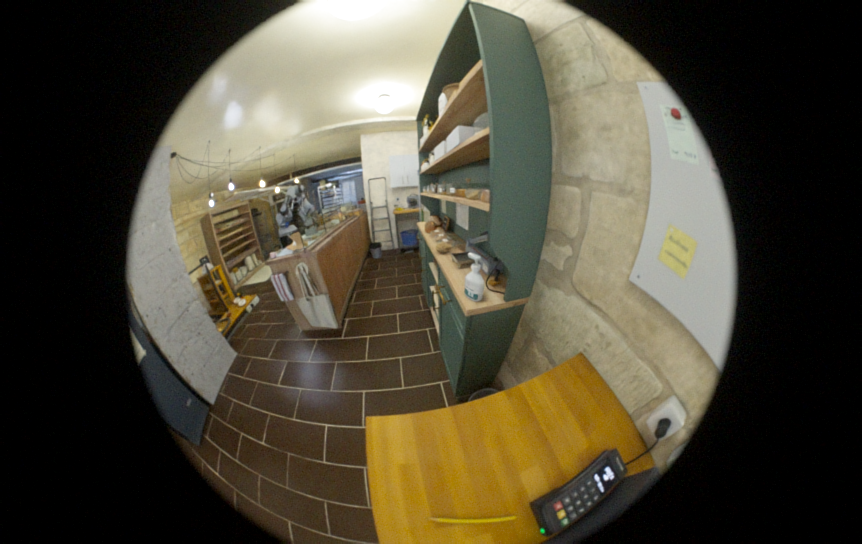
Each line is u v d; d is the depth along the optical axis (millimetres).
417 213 3162
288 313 1858
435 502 113
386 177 3069
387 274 2754
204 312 708
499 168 369
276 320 1710
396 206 3274
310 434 675
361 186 7270
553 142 336
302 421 746
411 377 1213
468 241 984
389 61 648
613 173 197
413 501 114
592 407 205
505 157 355
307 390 996
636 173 137
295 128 1371
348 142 2793
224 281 1535
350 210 3121
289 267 1256
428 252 1548
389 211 3427
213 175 990
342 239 1992
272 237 4552
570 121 241
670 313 101
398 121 2062
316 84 675
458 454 201
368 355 1396
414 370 1272
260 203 3675
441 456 200
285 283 1275
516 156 356
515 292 584
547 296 517
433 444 223
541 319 556
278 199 3899
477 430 242
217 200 1771
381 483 143
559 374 315
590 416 189
